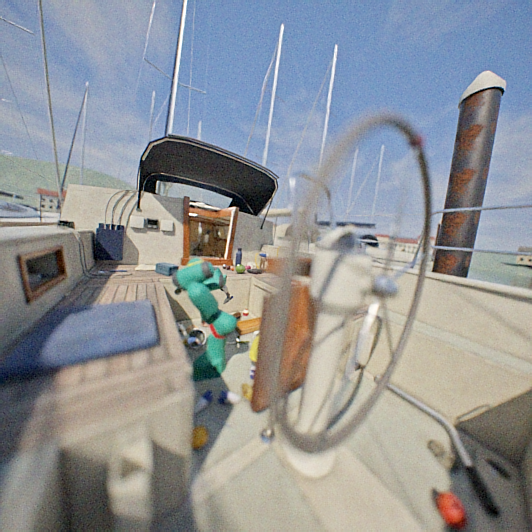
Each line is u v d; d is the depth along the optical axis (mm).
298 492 526
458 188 1812
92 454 321
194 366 965
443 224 1948
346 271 510
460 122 1831
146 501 333
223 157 1767
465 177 1763
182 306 1524
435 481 579
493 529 468
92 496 329
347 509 496
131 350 526
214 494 498
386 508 504
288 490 528
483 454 677
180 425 433
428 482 575
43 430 298
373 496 531
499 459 660
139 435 369
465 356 788
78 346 472
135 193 1673
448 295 1013
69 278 984
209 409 772
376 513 492
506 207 1005
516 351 770
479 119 1677
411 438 728
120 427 347
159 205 1820
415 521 479
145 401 389
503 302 829
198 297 820
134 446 366
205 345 1240
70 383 399
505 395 682
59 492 285
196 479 528
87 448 315
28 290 613
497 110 1635
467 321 927
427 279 1114
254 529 439
